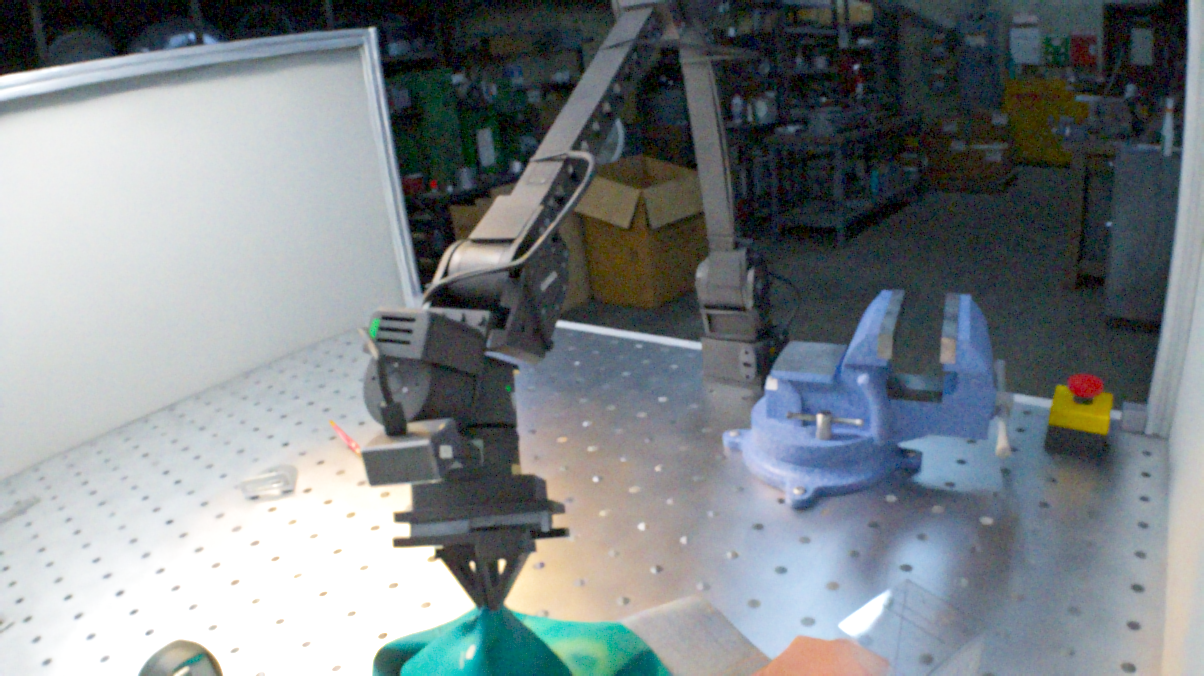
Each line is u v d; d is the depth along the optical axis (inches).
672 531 27.86
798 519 27.62
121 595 26.27
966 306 27.85
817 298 162.74
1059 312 139.69
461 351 17.46
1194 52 23.00
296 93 49.67
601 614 23.74
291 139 50.12
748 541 26.71
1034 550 23.69
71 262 38.81
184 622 24.26
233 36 191.05
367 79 53.89
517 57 282.08
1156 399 28.71
